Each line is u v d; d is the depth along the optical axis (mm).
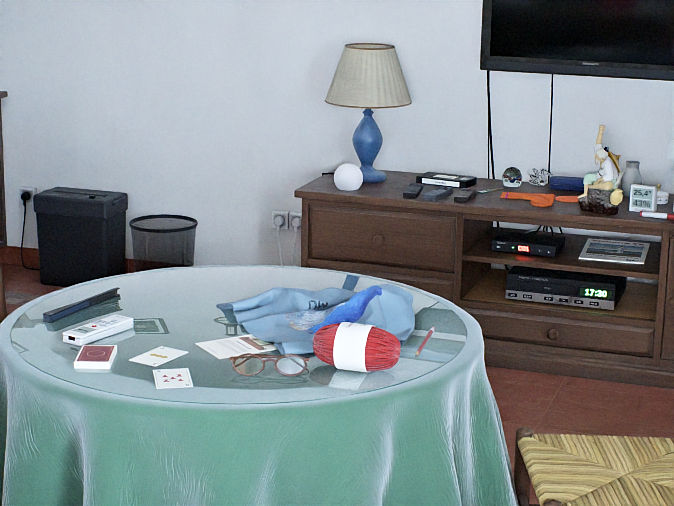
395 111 5279
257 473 2338
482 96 5159
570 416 4348
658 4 4754
